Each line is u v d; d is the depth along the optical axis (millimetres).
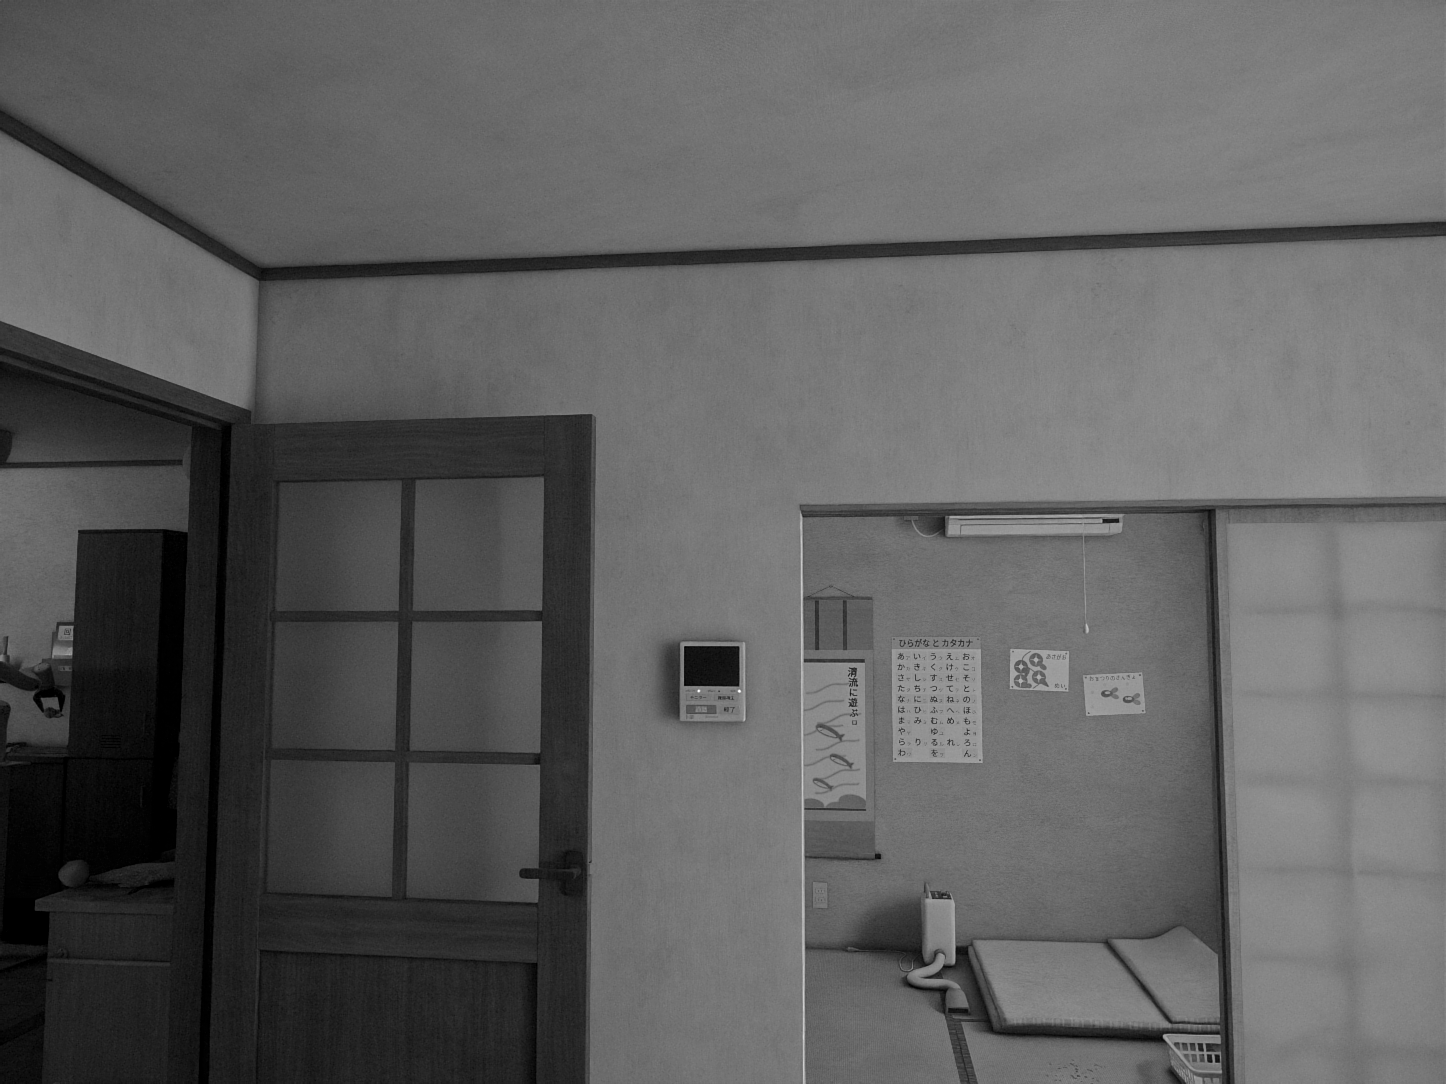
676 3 1604
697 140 2055
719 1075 2517
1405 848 2412
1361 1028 2395
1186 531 5343
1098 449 2527
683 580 2614
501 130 2014
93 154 2116
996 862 5327
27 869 5462
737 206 2377
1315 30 1677
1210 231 2523
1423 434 2448
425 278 2747
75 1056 2775
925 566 5473
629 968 2559
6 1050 4097
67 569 6001
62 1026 2785
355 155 2120
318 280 2779
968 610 5433
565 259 2695
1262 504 2473
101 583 5533
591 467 2515
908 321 2600
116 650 5496
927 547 5479
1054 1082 3798
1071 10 1622
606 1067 2548
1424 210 2400
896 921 5359
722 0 1596
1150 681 5309
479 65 1781
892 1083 3790
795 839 2538
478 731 2524
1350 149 2094
